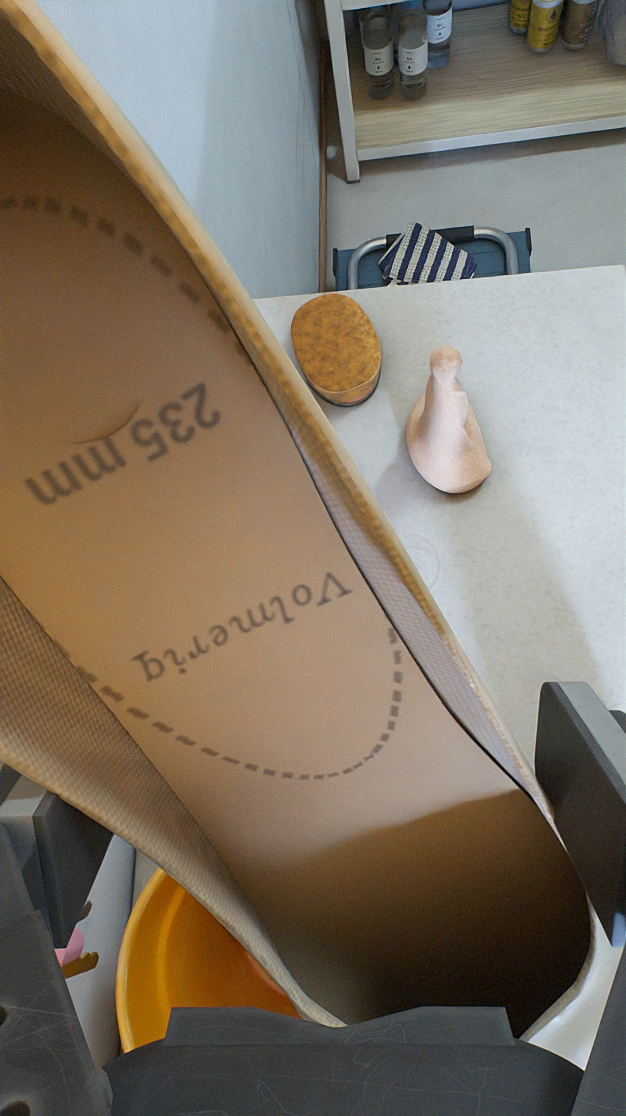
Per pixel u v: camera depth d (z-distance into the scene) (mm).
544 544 482
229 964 410
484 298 544
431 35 1567
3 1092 52
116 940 440
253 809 134
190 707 118
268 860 142
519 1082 58
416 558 493
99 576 103
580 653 458
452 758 133
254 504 99
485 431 512
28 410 93
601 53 1582
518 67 1606
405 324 548
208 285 83
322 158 1664
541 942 157
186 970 371
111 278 87
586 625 463
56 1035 56
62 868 96
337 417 534
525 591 475
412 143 1605
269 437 93
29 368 91
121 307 88
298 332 532
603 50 1583
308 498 97
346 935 157
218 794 129
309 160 1483
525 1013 160
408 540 498
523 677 459
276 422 91
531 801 140
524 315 534
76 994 389
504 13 1657
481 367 527
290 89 1260
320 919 154
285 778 132
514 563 482
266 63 1042
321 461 83
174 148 607
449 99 1611
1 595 97
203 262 54
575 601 468
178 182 614
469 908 156
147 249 84
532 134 1580
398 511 505
